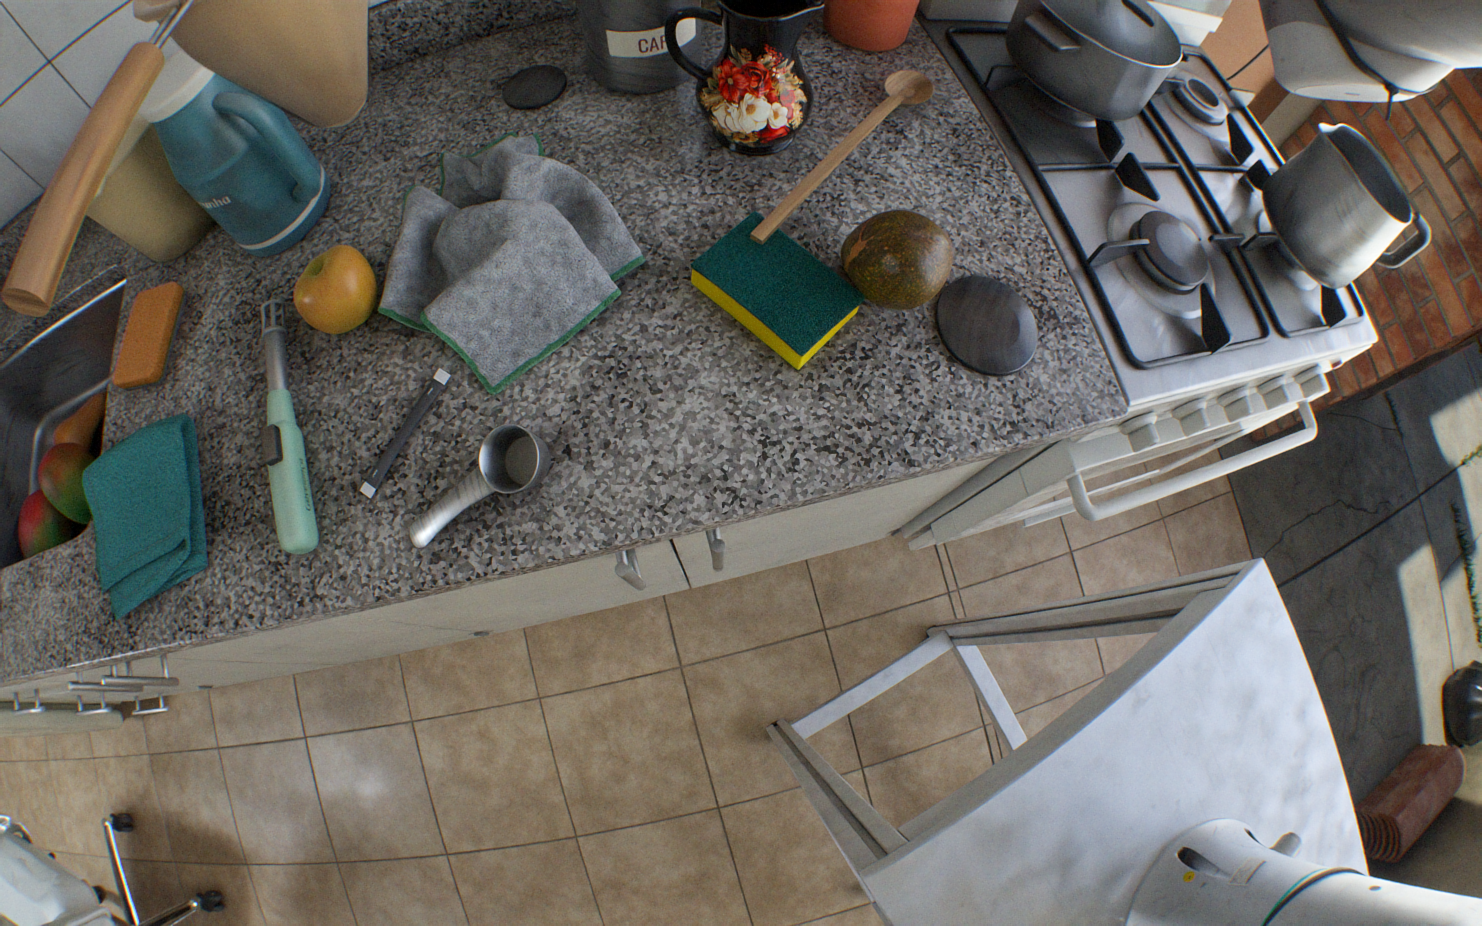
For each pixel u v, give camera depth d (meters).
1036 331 0.483
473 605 0.775
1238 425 0.687
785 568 1.318
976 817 0.378
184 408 0.451
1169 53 0.491
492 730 1.214
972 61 0.607
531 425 0.455
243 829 1.108
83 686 0.487
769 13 0.427
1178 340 0.524
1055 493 0.781
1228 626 0.413
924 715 1.250
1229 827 0.359
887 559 1.329
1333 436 1.457
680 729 1.231
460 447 0.450
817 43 0.569
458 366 0.466
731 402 0.464
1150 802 0.379
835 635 1.287
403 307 0.450
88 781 1.080
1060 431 0.468
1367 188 0.460
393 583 0.423
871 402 0.468
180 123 0.319
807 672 1.267
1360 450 1.452
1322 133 0.409
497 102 0.538
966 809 0.385
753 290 0.462
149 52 0.111
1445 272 0.704
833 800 0.586
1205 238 0.561
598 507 0.442
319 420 0.452
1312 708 0.395
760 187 0.514
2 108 0.295
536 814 1.174
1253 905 0.264
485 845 1.151
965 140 0.540
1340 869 0.237
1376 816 1.066
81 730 0.947
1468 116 0.510
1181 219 0.565
